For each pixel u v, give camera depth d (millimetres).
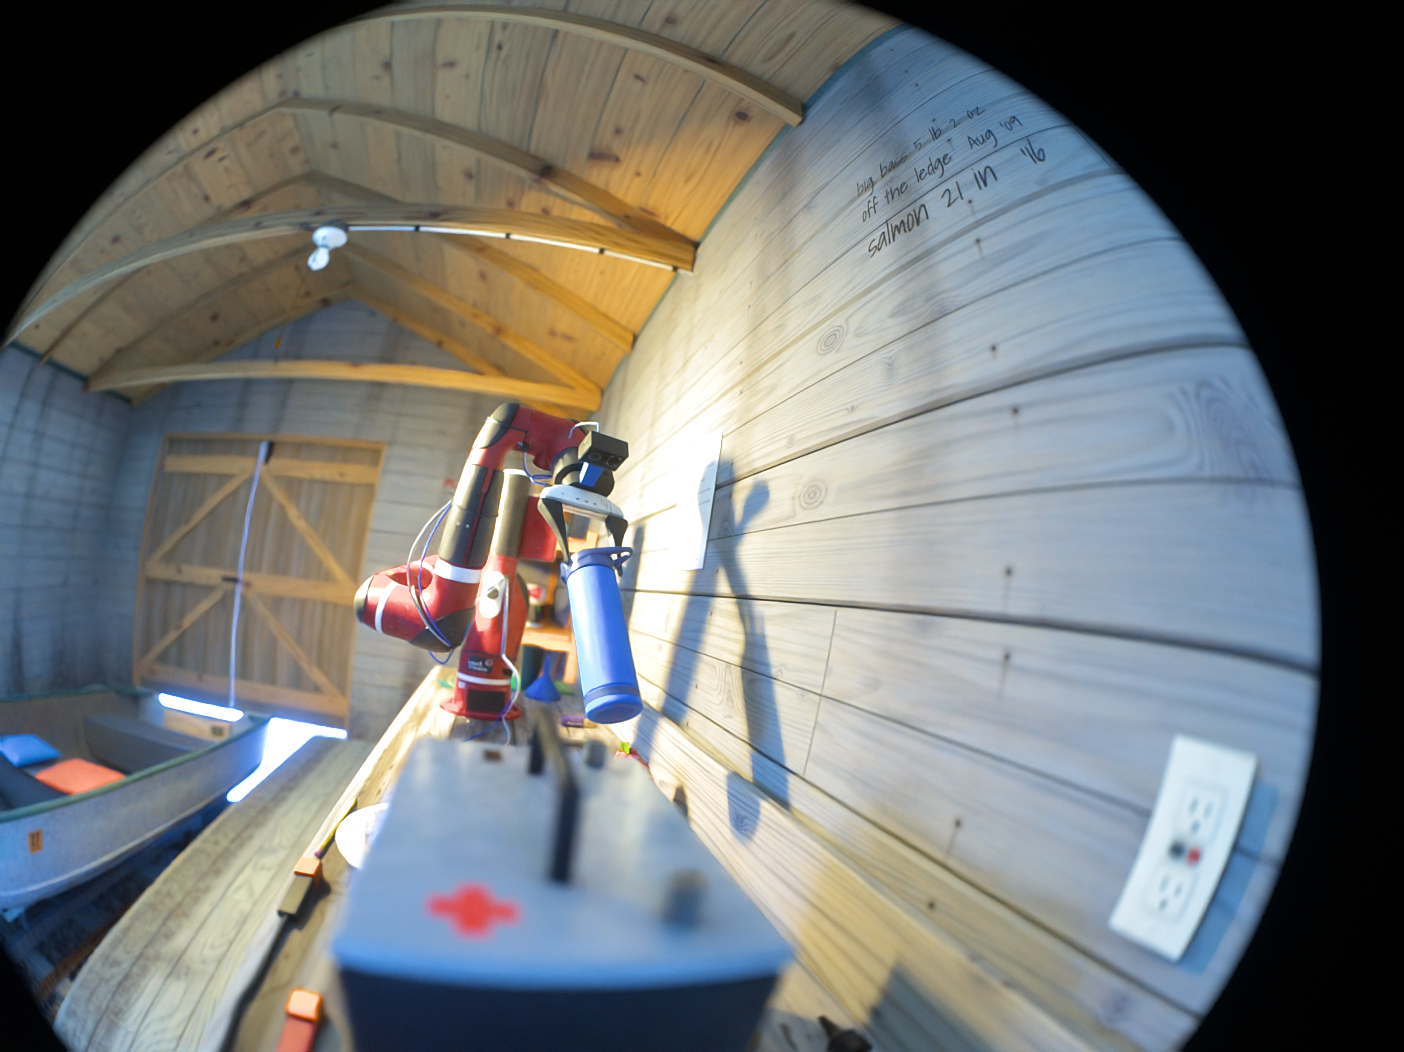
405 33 496
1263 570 111
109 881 1223
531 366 2967
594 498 862
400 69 736
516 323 2504
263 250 2016
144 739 2089
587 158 1117
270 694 3294
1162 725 195
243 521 3129
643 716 1099
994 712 344
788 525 705
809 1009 372
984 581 369
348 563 3360
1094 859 224
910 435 467
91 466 2304
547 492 814
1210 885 106
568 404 2706
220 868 1518
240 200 1431
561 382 2965
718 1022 175
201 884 1369
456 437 3356
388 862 199
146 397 2619
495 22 497
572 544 2121
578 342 2378
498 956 155
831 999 385
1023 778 304
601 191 1242
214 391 2851
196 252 1615
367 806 654
